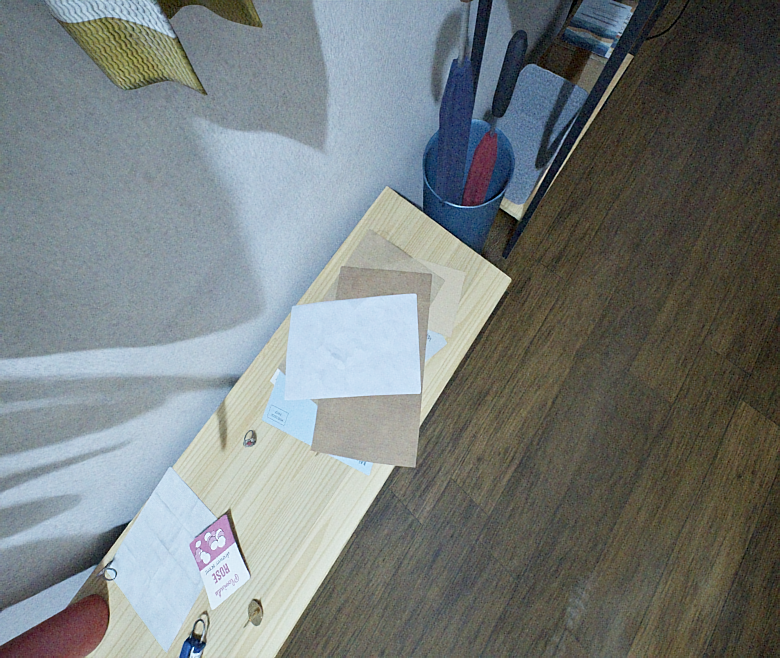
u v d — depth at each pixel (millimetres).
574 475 780
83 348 273
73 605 380
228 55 246
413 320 446
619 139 1026
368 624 744
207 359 421
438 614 734
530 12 727
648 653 674
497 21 609
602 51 757
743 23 1096
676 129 1012
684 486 748
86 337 270
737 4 1121
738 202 923
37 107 178
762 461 744
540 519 763
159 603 393
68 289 239
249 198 337
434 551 769
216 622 381
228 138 282
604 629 693
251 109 285
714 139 987
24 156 184
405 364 436
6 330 221
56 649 338
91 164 211
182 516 418
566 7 948
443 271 466
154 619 388
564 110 786
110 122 208
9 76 164
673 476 756
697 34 1105
